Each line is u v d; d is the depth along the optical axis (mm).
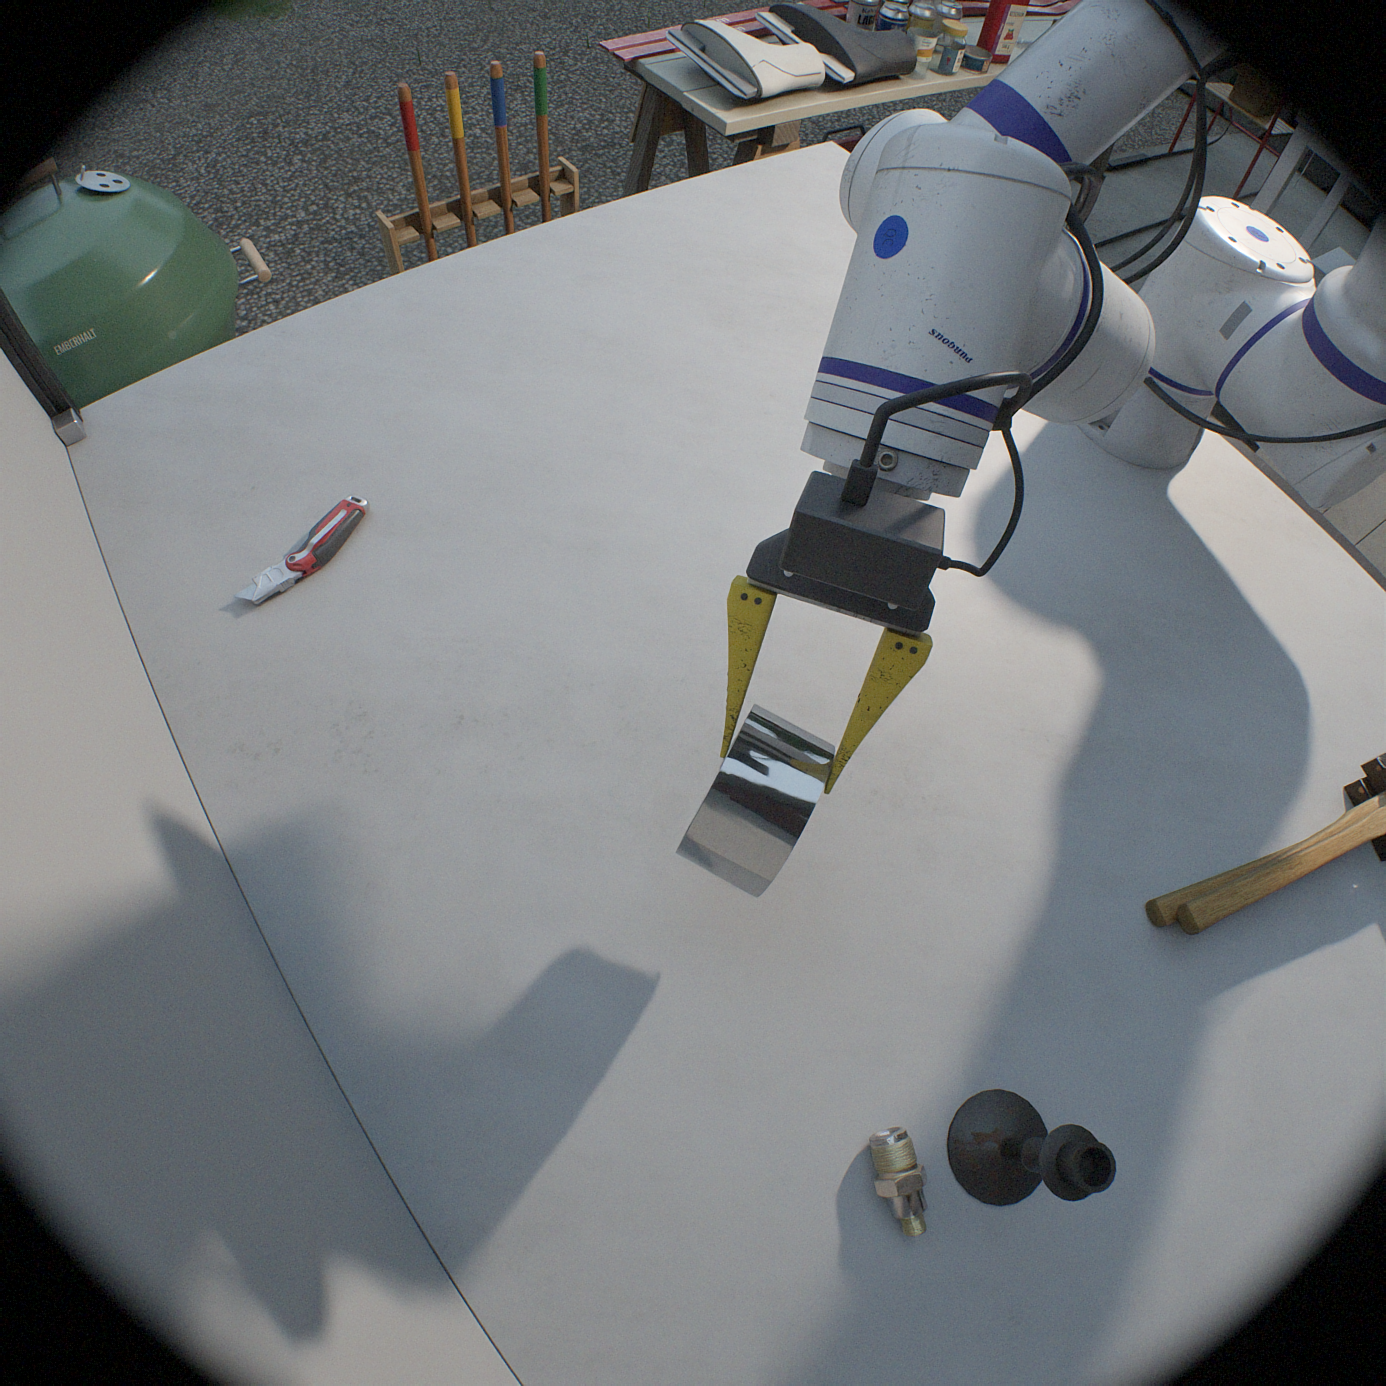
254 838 607
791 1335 480
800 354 940
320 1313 308
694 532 794
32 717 394
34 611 474
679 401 881
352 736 656
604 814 645
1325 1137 560
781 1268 501
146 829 473
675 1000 582
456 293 941
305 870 599
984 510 846
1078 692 746
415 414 836
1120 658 770
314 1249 346
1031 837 670
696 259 1015
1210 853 678
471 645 708
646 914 610
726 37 1263
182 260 903
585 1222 505
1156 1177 543
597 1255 496
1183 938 637
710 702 703
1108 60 383
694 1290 490
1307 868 614
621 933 601
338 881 598
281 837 610
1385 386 574
